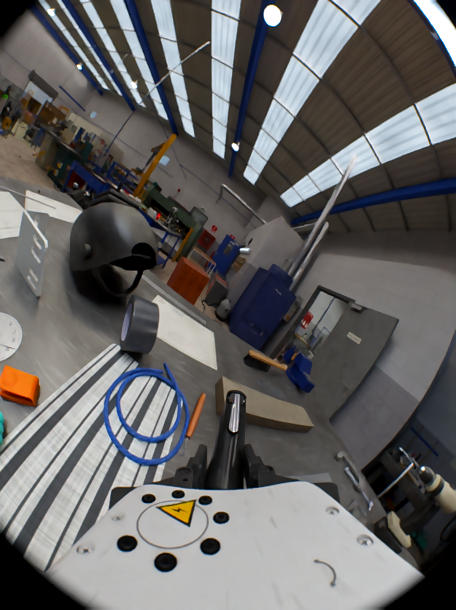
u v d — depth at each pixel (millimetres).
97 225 227
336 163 3908
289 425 356
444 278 735
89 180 1855
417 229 2773
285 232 3556
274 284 2909
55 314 164
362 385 1236
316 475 235
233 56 2401
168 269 3590
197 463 67
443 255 1779
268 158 6379
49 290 175
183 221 4568
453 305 575
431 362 640
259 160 6979
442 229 1868
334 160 3877
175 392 268
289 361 873
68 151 1591
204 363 420
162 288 613
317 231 3439
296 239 3631
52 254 226
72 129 5179
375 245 4429
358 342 1478
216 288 3705
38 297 144
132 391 200
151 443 152
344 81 1602
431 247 2192
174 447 171
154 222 2395
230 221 7192
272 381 607
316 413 573
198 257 7359
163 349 348
